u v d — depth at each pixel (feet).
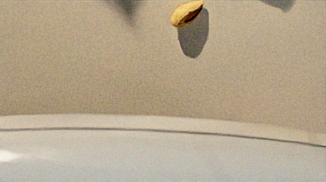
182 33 1.765
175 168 0.226
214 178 0.225
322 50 1.787
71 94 1.815
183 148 0.233
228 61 1.795
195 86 1.818
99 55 1.780
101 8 1.737
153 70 1.799
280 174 0.228
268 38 1.773
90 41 1.766
